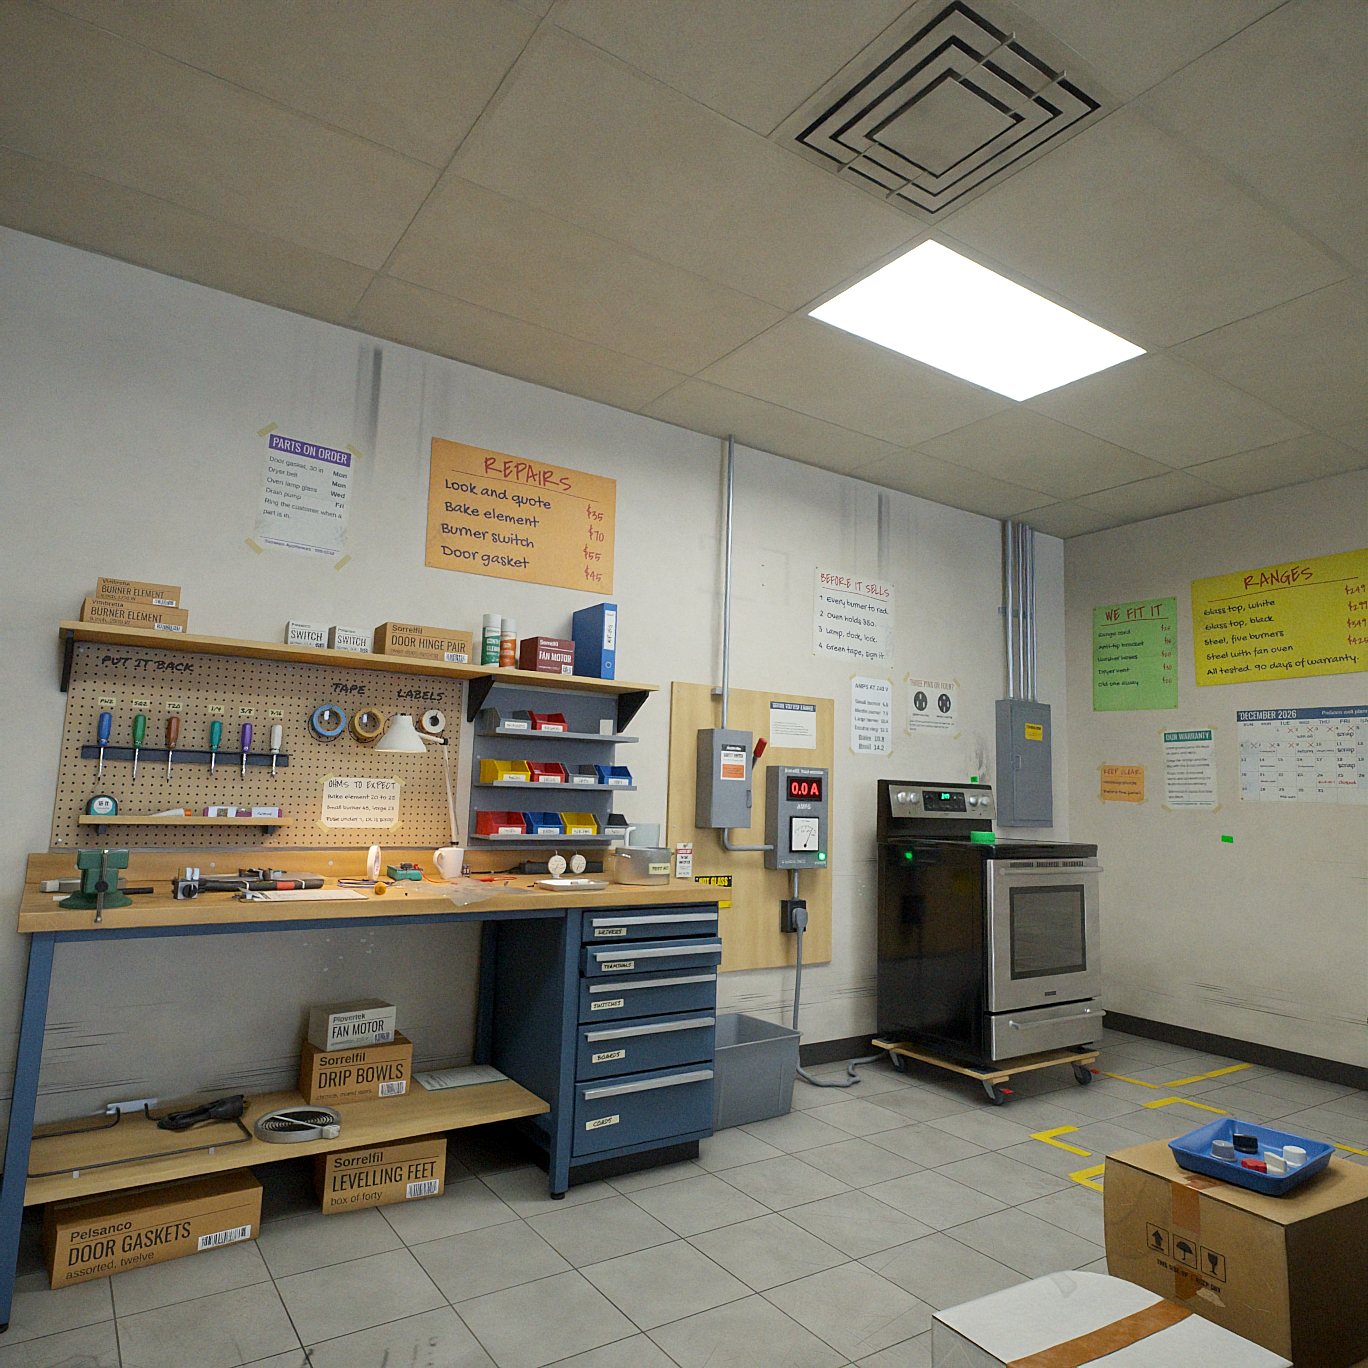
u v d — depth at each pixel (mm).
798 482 4576
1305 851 4508
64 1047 2752
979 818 4684
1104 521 5398
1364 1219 1565
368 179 2570
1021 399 3830
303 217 2750
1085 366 3536
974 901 3914
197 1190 2499
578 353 3537
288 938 3113
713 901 3229
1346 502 4507
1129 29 2003
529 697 3660
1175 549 5179
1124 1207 1681
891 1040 4272
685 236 2781
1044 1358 1358
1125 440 4209
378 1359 2002
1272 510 4780
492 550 3636
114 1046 2820
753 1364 2023
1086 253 2807
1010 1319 1459
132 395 2996
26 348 2849
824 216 2666
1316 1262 1486
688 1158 3143
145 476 2996
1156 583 5250
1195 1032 4844
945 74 2170
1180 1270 1585
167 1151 2494
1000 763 5200
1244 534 4883
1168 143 2340
